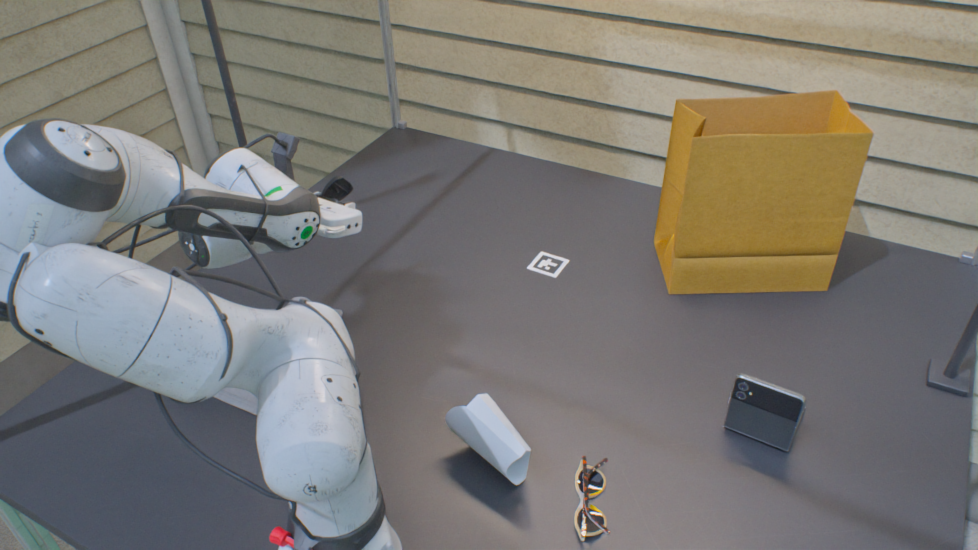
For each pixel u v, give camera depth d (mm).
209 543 1069
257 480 1152
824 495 1094
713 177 1314
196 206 854
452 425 1148
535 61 1853
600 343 1363
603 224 1663
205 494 1135
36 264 666
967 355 1305
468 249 1608
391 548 970
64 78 2206
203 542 1071
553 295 1476
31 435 1241
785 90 1582
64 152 673
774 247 1392
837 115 1386
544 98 1901
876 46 1451
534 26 1798
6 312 716
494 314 1437
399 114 2055
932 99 1456
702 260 1414
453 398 1271
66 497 1141
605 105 1827
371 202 1771
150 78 2462
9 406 2347
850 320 1387
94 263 675
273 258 1608
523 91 1922
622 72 1755
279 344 800
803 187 1319
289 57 2266
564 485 1124
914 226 1614
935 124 1484
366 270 1562
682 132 1387
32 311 652
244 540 1071
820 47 1511
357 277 1545
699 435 1189
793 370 1292
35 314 652
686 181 1315
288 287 1527
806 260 1410
